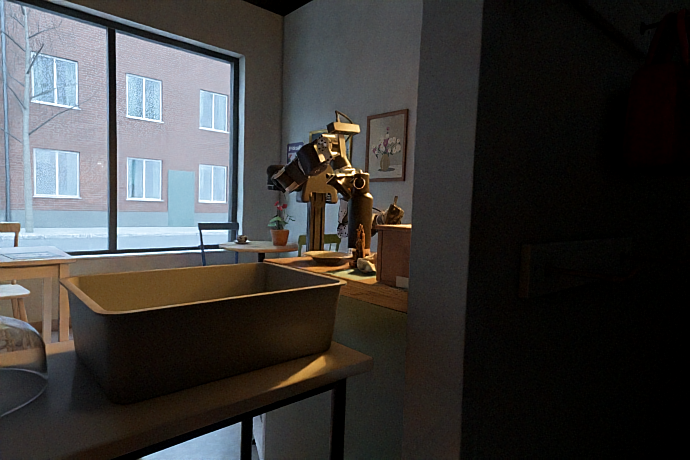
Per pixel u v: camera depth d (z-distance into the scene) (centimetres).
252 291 98.9
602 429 104.8
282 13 454.6
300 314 72.8
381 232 89.5
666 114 82.6
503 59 62.8
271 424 118.5
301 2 431.3
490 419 67.7
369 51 359.9
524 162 69.5
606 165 94.8
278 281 95.6
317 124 414.7
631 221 109.7
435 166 63.7
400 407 82.8
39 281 329.5
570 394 89.7
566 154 80.3
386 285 87.9
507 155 65.7
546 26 71.0
